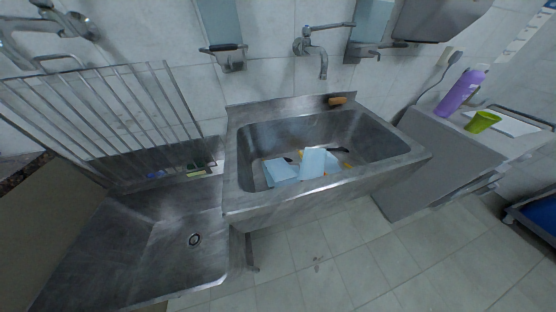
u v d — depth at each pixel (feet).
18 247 1.071
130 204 1.996
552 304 2.258
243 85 1.627
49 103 1.067
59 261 1.243
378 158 1.829
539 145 1.664
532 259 2.801
